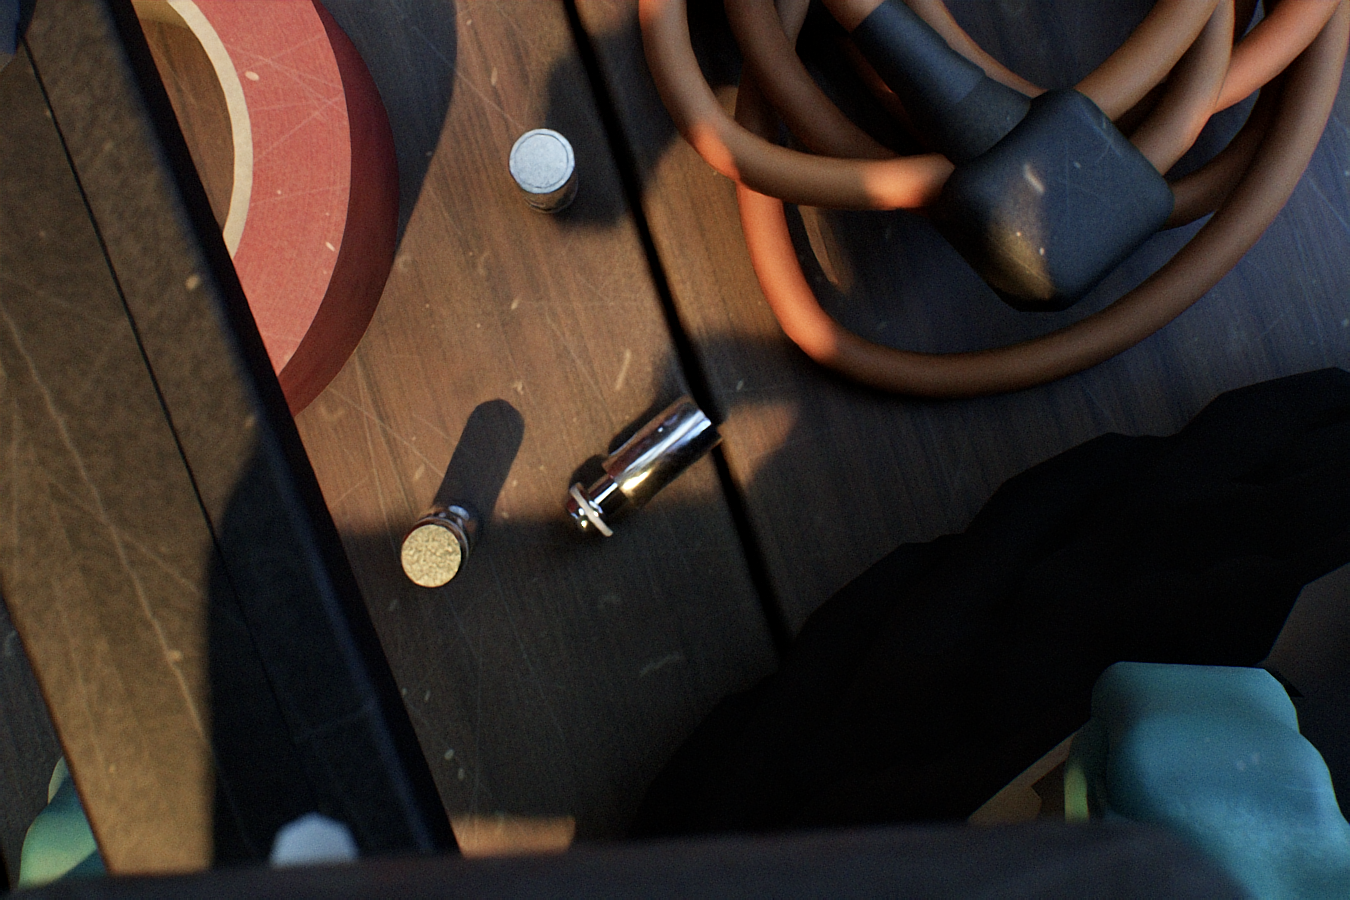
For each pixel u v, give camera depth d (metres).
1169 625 0.132
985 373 0.228
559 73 0.246
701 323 0.242
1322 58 0.216
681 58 0.213
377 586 0.242
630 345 0.243
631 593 0.240
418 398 0.243
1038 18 0.244
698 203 0.244
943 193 0.200
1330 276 0.240
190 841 0.069
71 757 0.070
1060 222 0.192
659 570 0.240
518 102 0.245
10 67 0.071
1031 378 0.226
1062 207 0.192
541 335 0.243
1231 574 0.131
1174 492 0.167
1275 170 0.216
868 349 0.232
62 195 0.071
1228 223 0.218
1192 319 0.240
